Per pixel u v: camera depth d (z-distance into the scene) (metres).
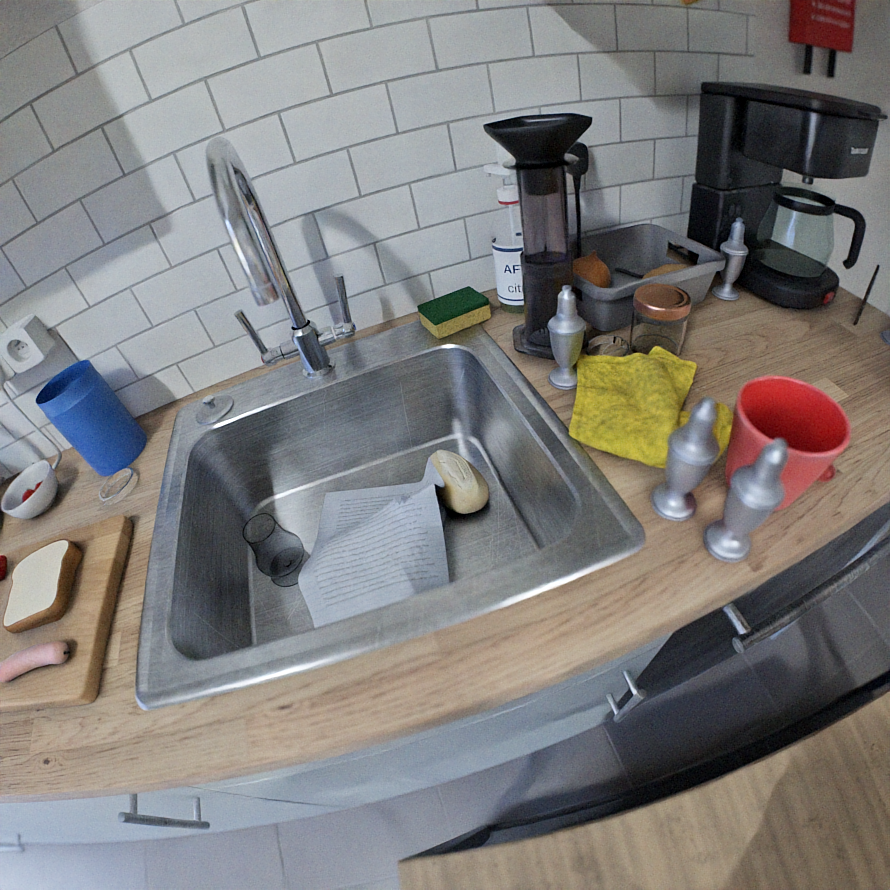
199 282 0.611
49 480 0.596
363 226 0.620
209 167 0.330
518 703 0.454
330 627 0.385
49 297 0.547
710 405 0.296
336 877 0.873
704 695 0.972
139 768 0.322
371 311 0.723
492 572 0.388
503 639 0.347
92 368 0.565
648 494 0.405
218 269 0.606
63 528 0.574
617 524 0.389
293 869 0.898
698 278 0.551
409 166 0.571
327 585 0.567
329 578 0.568
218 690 0.361
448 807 0.952
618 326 0.583
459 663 0.342
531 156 0.394
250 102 0.460
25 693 0.368
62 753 0.338
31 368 0.608
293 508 0.732
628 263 0.691
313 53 0.435
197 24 0.373
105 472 0.625
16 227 0.463
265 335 0.702
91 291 0.565
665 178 0.651
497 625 0.356
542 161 0.398
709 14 0.442
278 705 0.346
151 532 0.523
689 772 0.770
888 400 0.395
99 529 0.518
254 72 0.434
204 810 0.584
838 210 0.442
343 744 0.317
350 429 0.709
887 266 0.928
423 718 0.318
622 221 0.700
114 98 0.403
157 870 0.915
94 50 0.353
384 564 0.560
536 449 0.494
